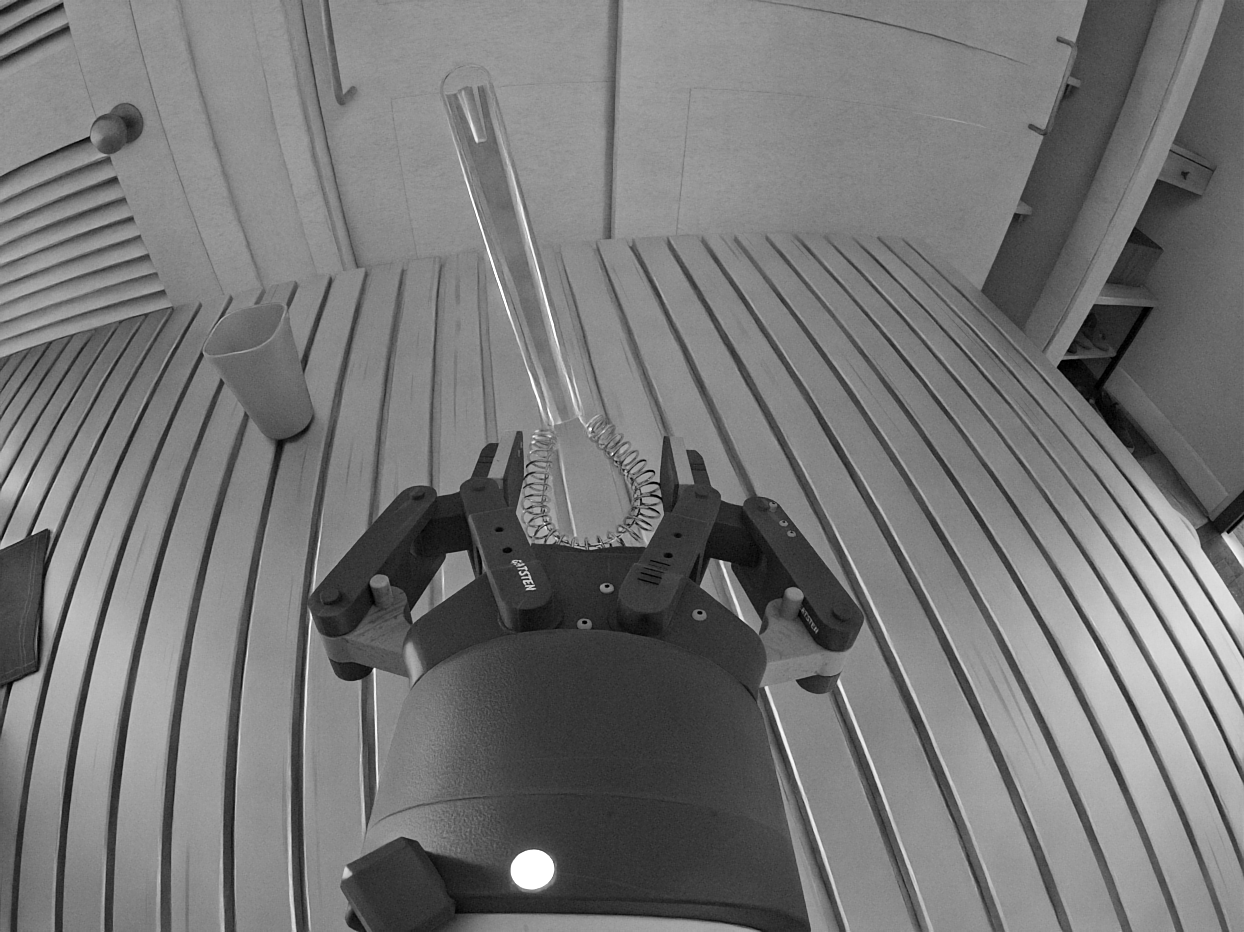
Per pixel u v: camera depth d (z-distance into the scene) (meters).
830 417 0.465
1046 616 0.338
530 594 0.121
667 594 0.124
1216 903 0.181
